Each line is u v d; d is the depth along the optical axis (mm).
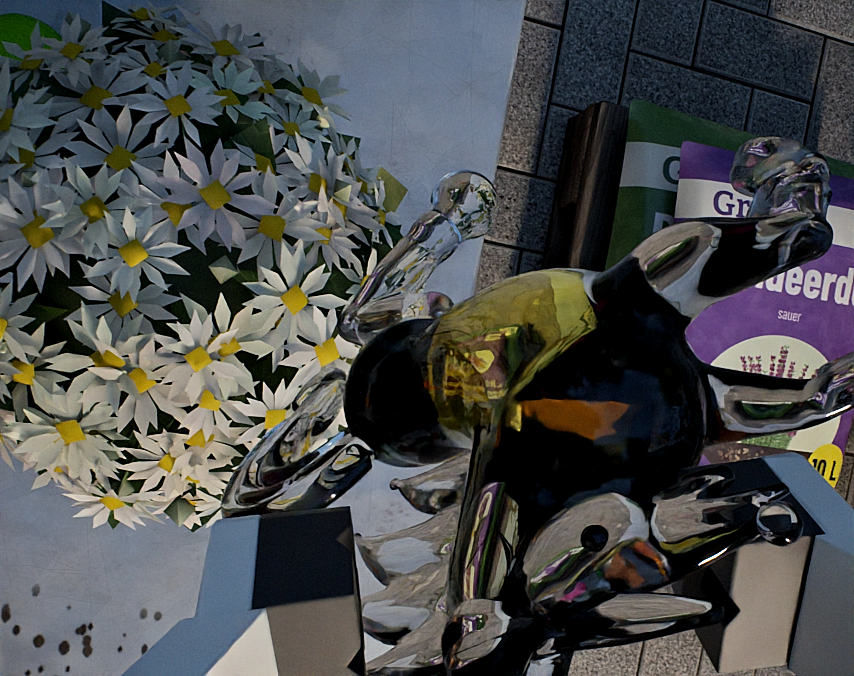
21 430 204
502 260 1294
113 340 199
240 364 203
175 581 393
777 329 1036
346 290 238
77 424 205
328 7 384
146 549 388
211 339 199
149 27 225
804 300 1042
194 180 194
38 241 189
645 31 1315
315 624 81
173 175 198
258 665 78
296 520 90
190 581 394
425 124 400
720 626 91
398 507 415
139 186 195
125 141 197
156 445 216
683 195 1033
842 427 1088
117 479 224
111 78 208
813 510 89
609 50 1305
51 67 199
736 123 1368
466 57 401
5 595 375
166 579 392
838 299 1055
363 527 411
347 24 387
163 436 213
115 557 385
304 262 207
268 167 208
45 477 231
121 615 388
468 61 402
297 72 383
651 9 1314
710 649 95
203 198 196
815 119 1402
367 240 247
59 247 189
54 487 376
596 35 1298
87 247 188
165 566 391
